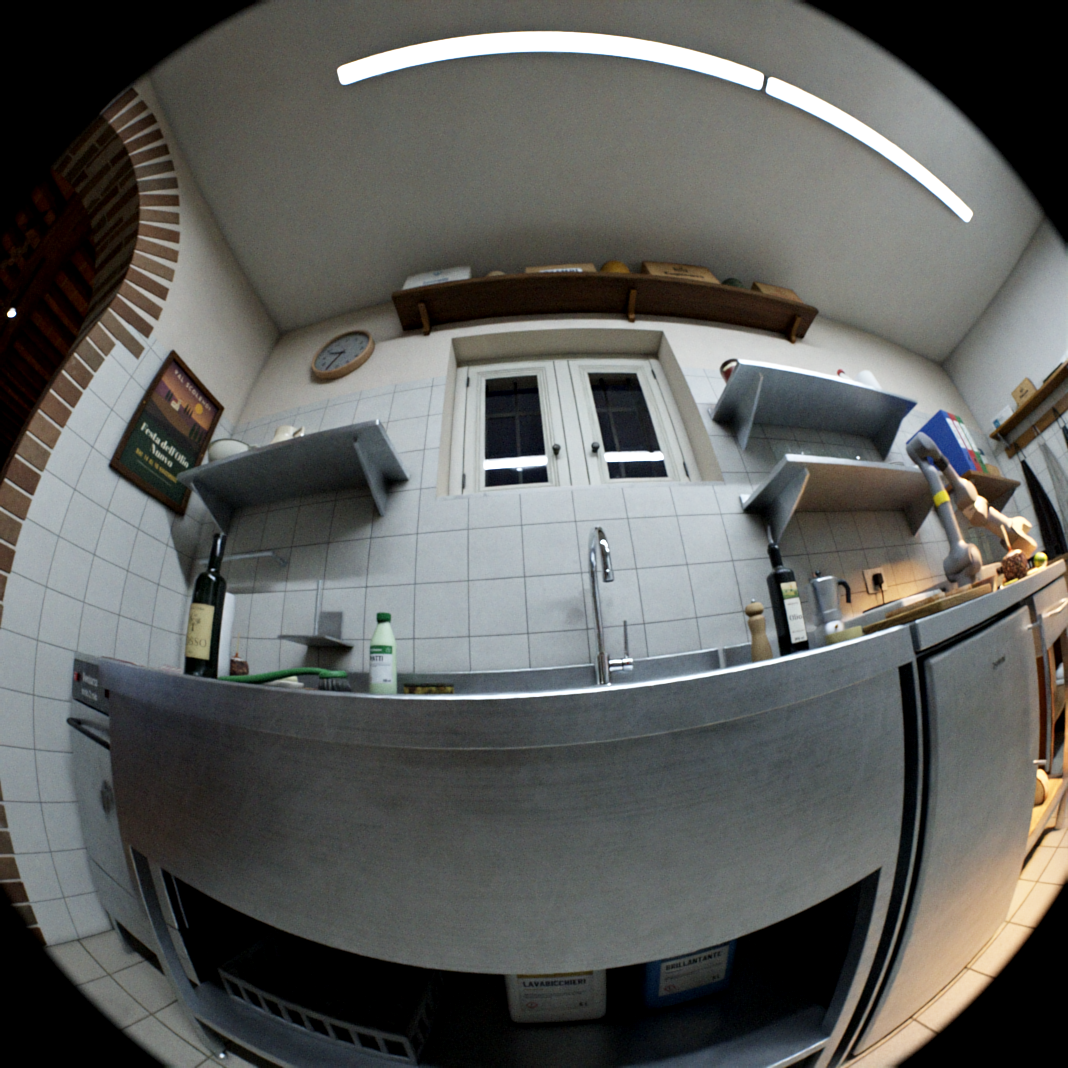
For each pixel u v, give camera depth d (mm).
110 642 626
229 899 217
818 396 977
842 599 919
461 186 988
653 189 994
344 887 241
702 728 290
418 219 1112
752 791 264
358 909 233
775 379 937
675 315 1369
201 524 1110
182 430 955
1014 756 189
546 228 1220
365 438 898
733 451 1110
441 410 1204
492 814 273
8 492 250
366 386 1282
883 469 771
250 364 1324
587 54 415
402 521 1062
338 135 633
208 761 281
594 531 792
